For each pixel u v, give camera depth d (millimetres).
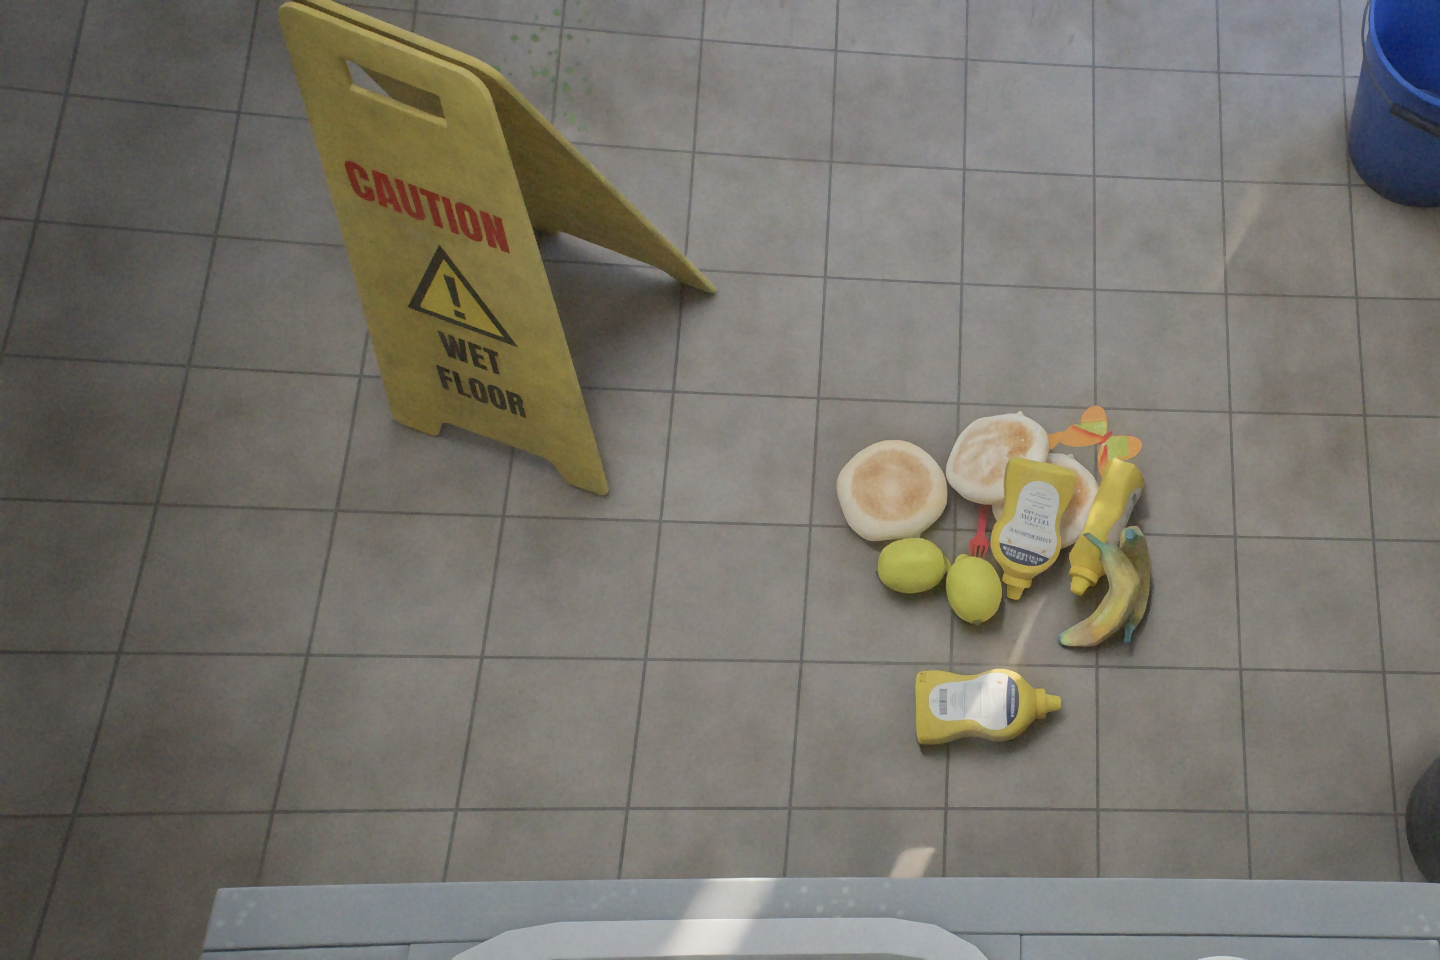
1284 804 1956
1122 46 2370
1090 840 1919
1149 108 2334
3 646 1910
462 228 1701
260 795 1867
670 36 2306
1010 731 1911
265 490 2003
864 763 1932
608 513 2028
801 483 2065
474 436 2052
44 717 1883
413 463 2032
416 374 1946
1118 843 1920
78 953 1794
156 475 1999
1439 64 2333
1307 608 2058
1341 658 2035
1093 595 2040
